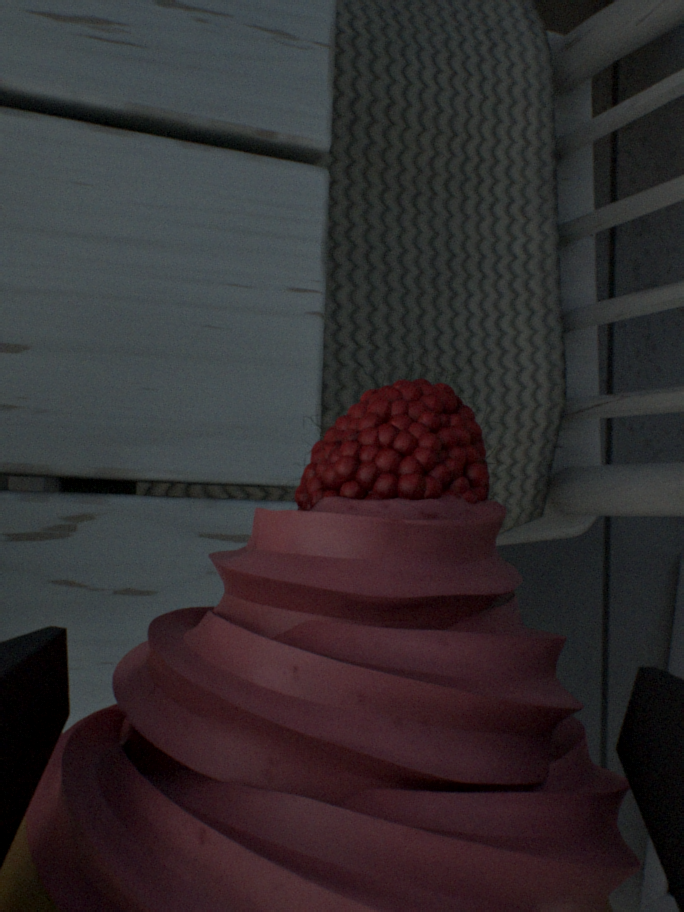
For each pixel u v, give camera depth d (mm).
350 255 518
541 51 559
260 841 66
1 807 71
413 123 522
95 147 239
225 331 251
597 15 593
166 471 243
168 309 245
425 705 71
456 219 546
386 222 527
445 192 542
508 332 552
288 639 79
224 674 75
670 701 77
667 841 77
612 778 87
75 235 236
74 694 231
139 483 475
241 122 255
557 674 1161
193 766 72
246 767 71
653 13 555
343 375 509
